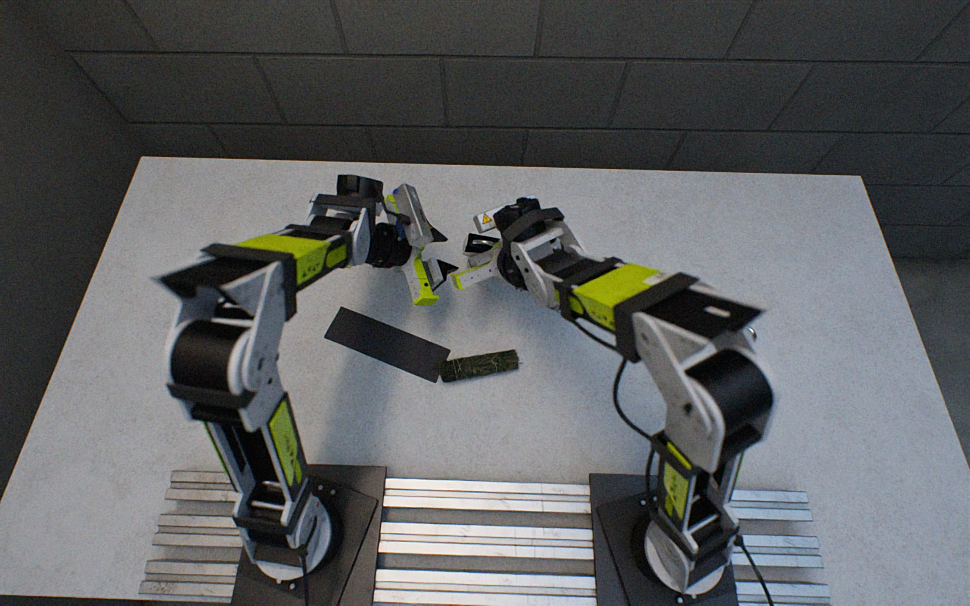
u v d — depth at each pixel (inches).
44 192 38.94
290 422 18.22
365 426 30.66
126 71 42.28
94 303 34.14
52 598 40.25
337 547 25.66
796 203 37.91
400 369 32.22
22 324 37.24
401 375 32.05
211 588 25.57
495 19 37.42
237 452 19.53
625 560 25.45
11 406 36.46
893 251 67.57
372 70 41.80
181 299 14.70
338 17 37.46
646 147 49.78
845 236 36.66
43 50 38.67
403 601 25.36
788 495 27.57
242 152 51.36
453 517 28.49
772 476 29.50
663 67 41.09
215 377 14.39
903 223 61.39
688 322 13.97
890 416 31.03
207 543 26.45
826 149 49.66
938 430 30.68
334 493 26.56
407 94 44.09
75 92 41.77
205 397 14.90
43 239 38.92
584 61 40.68
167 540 26.51
